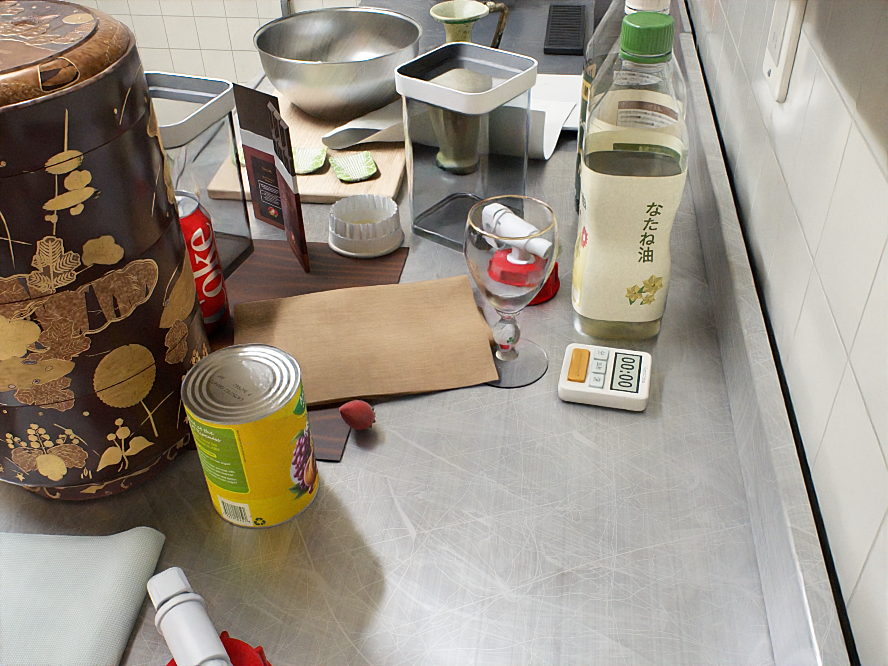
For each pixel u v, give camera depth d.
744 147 0.824
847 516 0.479
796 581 0.474
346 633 0.530
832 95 0.556
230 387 0.558
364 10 1.170
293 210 0.816
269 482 0.571
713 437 0.659
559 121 1.075
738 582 0.554
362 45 1.191
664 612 0.538
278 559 0.575
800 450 0.576
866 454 0.456
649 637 0.524
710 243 0.818
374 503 0.612
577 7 1.586
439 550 0.579
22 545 0.581
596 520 0.597
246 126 0.867
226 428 0.535
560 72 1.371
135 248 0.526
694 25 1.227
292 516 0.600
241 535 0.592
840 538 0.488
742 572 0.560
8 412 0.539
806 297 0.586
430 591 0.553
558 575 0.561
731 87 0.911
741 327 0.657
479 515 0.602
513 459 0.644
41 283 0.492
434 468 0.638
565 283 0.827
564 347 0.749
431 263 0.859
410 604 0.546
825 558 0.512
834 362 0.518
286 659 0.517
